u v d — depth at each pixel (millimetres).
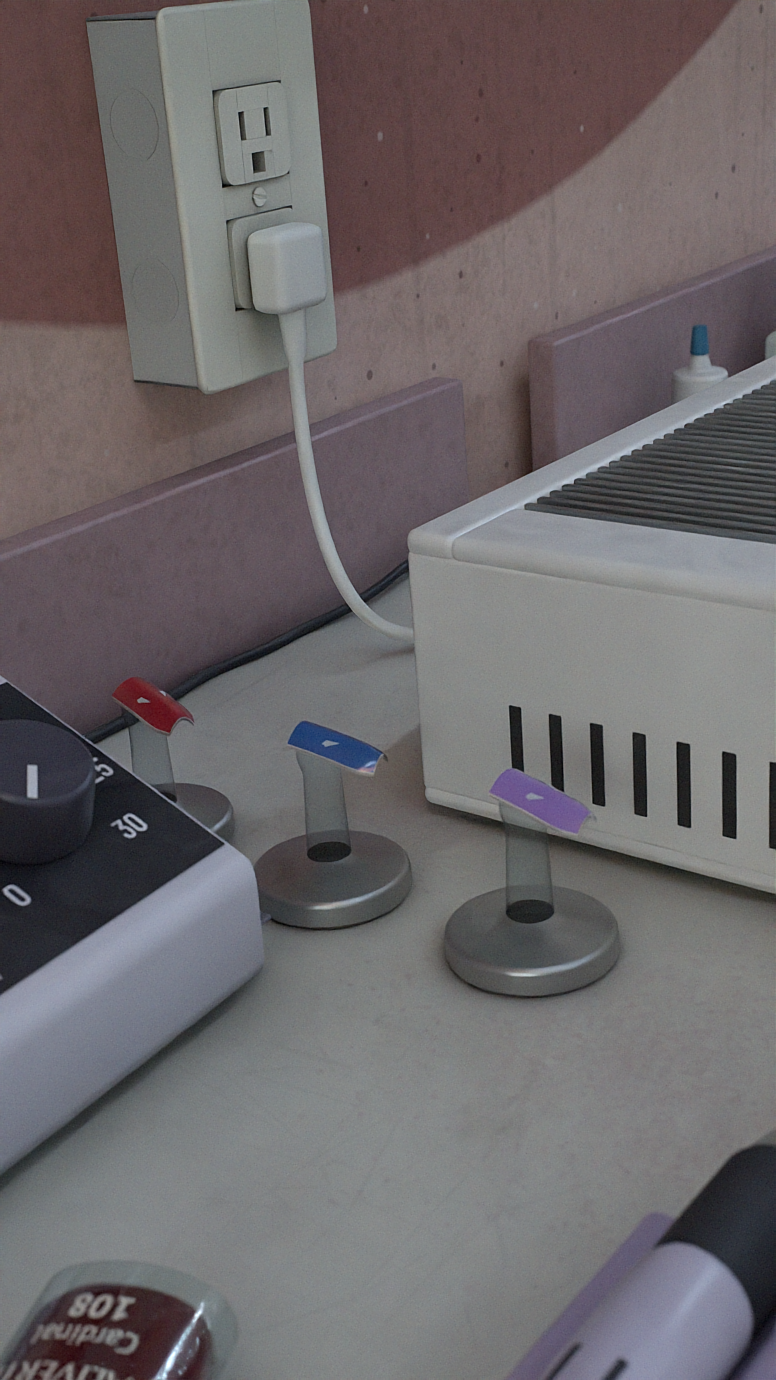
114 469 632
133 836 431
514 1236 361
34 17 574
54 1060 388
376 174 720
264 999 448
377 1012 439
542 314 834
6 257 579
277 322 635
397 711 610
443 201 759
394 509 727
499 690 501
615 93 851
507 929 449
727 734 460
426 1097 405
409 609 703
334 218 704
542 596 481
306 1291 351
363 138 710
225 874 432
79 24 588
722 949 455
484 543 488
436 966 456
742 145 959
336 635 682
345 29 691
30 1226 376
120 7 601
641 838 488
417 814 536
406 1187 377
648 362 872
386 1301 347
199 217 595
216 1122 403
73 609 595
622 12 844
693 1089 402
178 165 585
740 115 951
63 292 600
